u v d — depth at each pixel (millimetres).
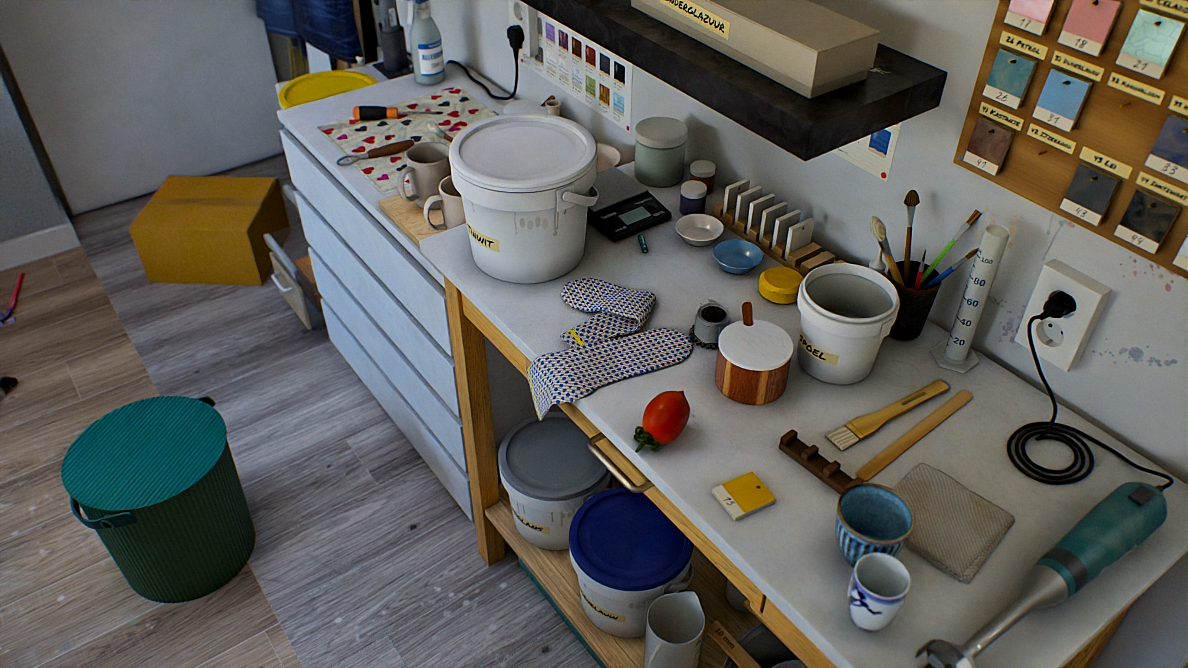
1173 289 1096
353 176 1933
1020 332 1268
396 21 2386
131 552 1875
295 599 2012
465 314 1603
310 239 2345
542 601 2013
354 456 2331
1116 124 1063
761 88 1191
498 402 1943
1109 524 1035
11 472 2281
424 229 1752
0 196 2812
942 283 1378
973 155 1218
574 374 1289
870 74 1225
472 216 1415
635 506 1723
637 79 1806
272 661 1898
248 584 2039
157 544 1863
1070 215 1153
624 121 1896
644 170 1676
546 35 2015
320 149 2019
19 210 2866
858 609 961
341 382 2538
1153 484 1156
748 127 1207
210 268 2830
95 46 2901
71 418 2424
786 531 1097
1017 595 1031
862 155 1410
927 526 1096
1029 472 1170
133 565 1915
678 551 1646
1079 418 1244
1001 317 1314
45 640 1931
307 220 2296
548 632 1956
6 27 2732
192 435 1923
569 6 1438
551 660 1906
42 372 2558
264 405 2467
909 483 1145
